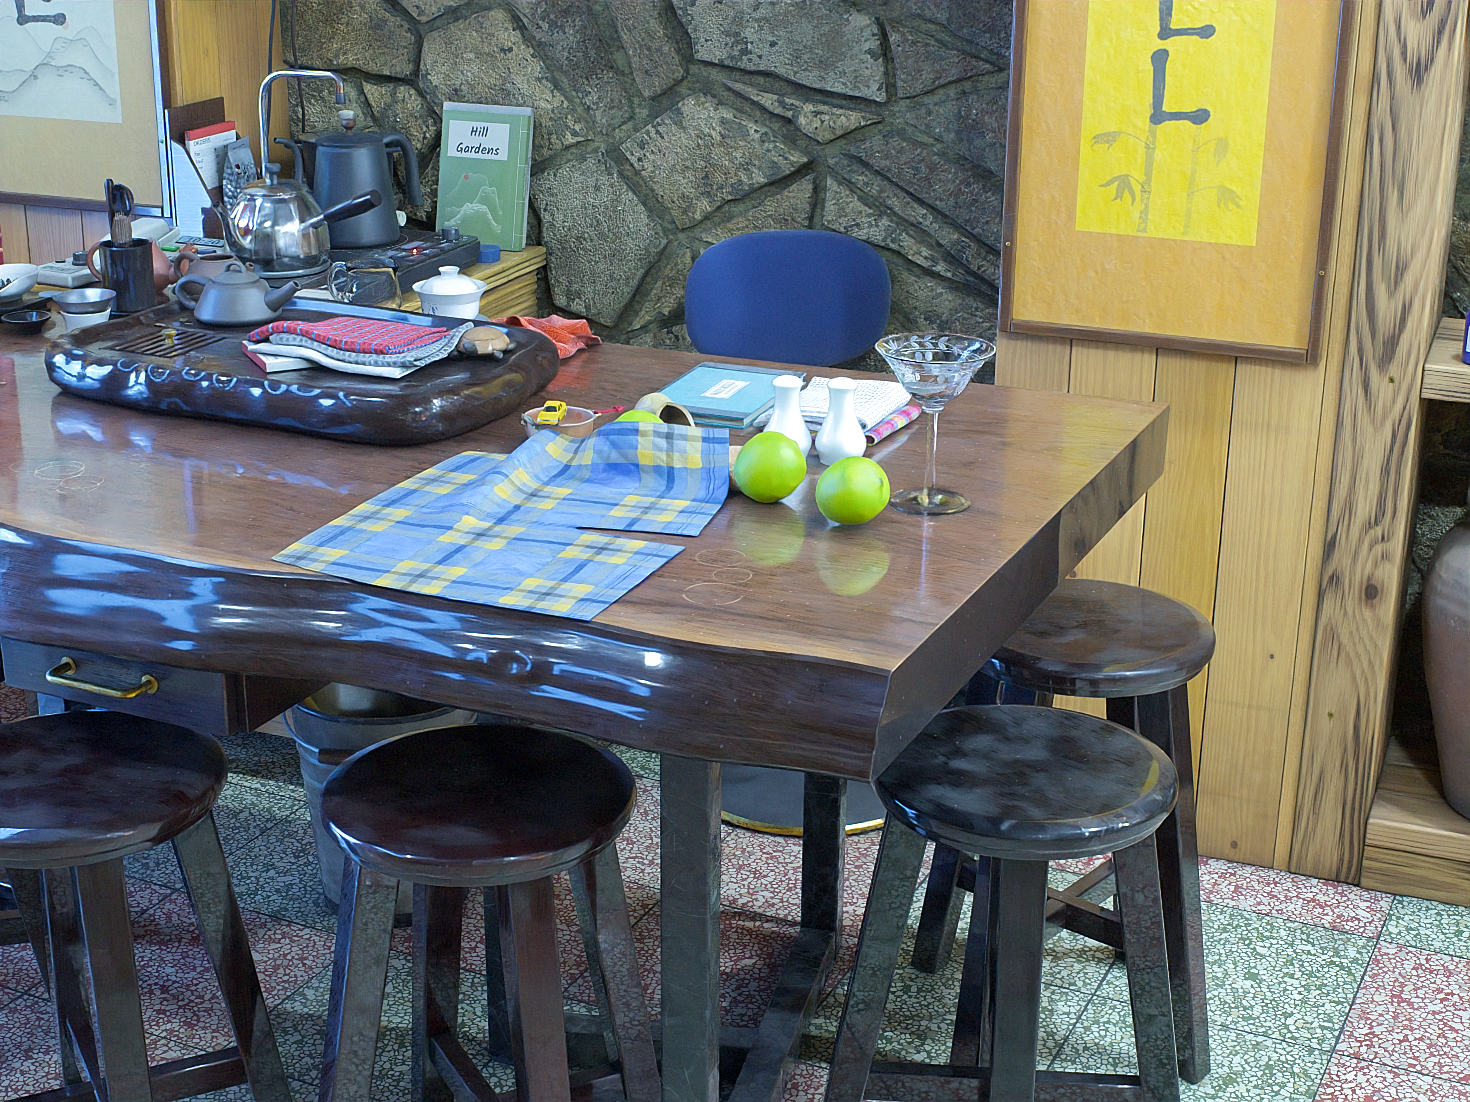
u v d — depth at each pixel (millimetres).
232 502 2153
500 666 1879
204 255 2906
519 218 3429
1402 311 2740
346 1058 2095
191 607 1978
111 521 2096
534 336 2554
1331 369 2805
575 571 1973
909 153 3235
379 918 2063
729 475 2190
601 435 2227
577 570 1976
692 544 2051
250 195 3045
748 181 3336
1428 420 3044
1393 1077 2567
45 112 3411
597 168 3425
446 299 2731
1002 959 2066
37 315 2800
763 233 3210
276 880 2996
